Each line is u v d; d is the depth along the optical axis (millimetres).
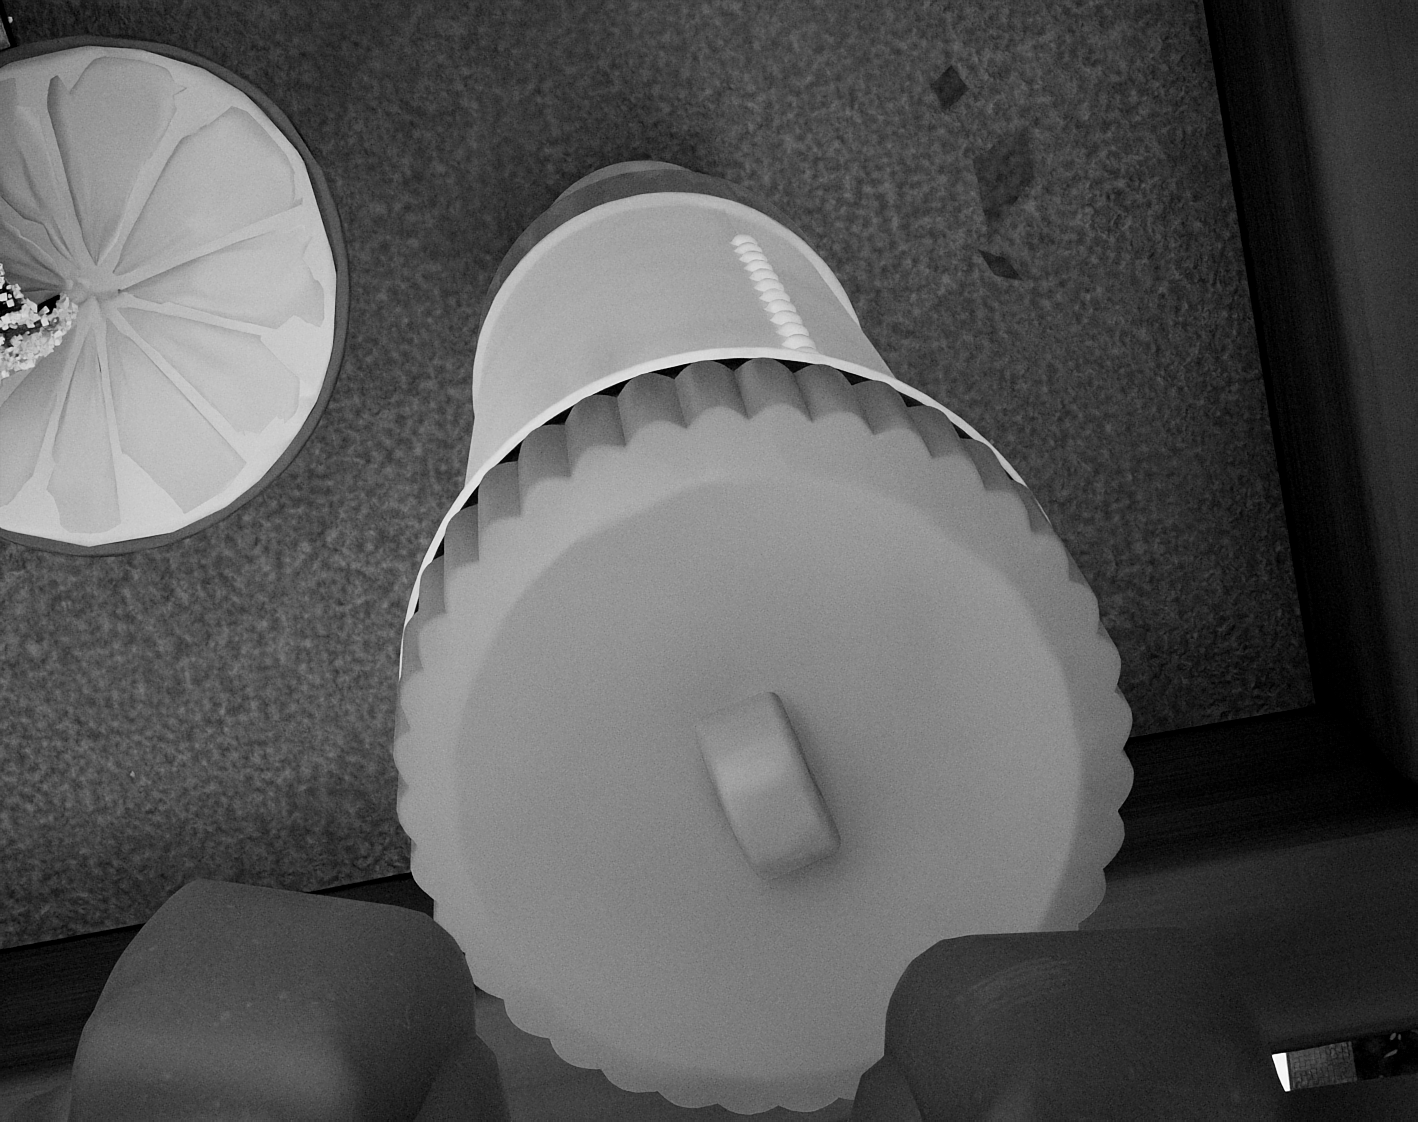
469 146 364
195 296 329
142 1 362
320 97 363
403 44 362
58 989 369
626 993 195
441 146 364
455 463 371
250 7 362
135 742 378
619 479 191
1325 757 362
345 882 381
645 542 191
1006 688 192
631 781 193
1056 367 370
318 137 364
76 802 379
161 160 330
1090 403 371
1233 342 369
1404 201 329
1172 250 368
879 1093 143
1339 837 342
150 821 380
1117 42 364
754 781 188
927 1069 140
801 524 191
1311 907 341
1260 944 342
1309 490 361
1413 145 328
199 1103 138
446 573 196
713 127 365
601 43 363
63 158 332
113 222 331
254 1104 137
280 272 327
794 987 195
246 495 327
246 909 145
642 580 191
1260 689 376
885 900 194
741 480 190
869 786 193
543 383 237
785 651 192
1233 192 366
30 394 331
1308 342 347
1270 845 343
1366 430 334
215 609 375
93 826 380
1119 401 371
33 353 318
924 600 191
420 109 364
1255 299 371
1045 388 371
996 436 372
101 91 332
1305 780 357
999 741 193
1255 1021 140
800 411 192
